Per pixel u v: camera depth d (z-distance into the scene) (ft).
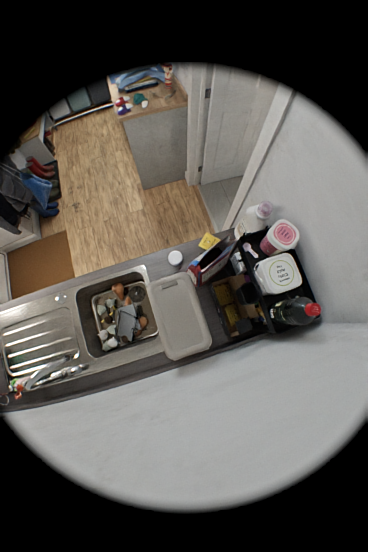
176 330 2.228
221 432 0.979
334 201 1.730
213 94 3.867
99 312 3.806
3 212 4.593
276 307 2.209
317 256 2.218
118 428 1.396
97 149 7.494
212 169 6.480
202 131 4.990
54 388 3.136
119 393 2.460
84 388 3.149
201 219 6.937
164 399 1.768
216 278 3.503
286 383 1.272
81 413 2.004
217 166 6.411
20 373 3.166
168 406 1.572
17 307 3.363
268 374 1.545
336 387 0.972
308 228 2.217
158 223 6.897
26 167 6.289
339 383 0.996
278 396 1.144
